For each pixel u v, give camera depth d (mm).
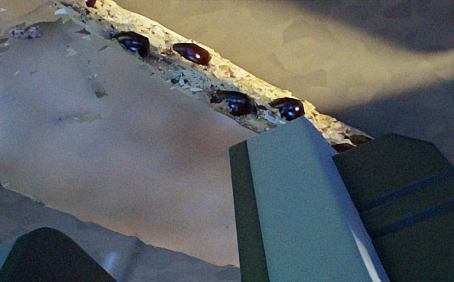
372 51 109
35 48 78
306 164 52
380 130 118
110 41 79
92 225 120
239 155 59
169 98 78
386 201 50
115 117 78
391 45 109
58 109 78
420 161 52
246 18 102
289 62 108
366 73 111
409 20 107
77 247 70
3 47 78
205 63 93
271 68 108
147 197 83
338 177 54
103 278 71
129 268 127
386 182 52
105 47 78
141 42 80
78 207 82
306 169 51
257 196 50
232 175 56
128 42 80
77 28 78
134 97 78
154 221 85
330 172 51
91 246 123
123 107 78
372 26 106
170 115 78
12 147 79
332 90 112
